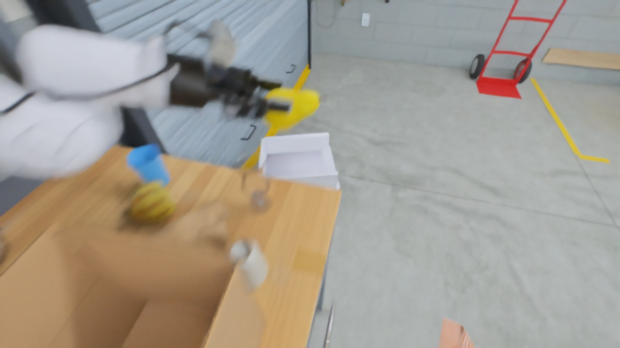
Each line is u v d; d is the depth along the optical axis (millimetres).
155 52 328
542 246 1556
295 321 482
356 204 1758
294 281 530
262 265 509
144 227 613
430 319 1294
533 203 1765
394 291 1383
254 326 404
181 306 480
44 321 322
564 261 1494
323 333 1253
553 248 1547
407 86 2783
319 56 3264
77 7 655
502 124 2345
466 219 1680
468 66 3022
